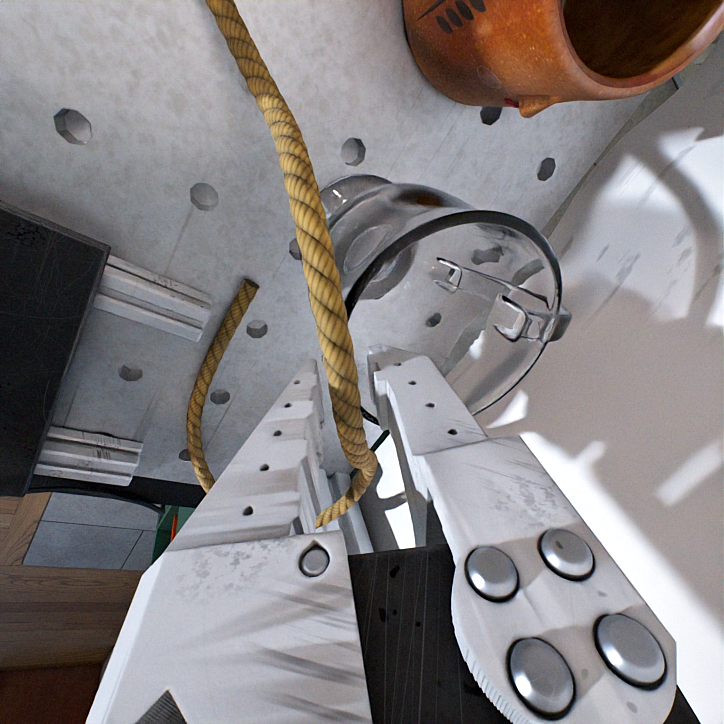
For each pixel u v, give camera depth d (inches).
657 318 7.01
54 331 6.41
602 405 7.22
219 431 9.94
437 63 6.03
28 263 5.76
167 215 6.85
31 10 5.07
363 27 6.17
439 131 7.39
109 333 7.72
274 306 8.43
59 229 5.66
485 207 8.57
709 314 6.37
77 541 59.02
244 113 6.35
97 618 71.44
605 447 6.93
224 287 7.87
